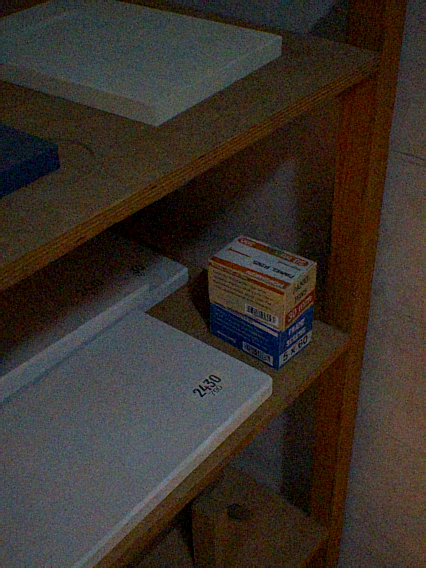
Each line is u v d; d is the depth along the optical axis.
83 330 0.961
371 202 0.914
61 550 0.735
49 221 0.545
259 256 0.950
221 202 1.164
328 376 1.082
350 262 0.958
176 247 1.284
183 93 0.679
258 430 0.901
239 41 0.772
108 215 0.564
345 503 1.266
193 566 1.204
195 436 0.847
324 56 0.791
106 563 0.751
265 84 0.735
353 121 0.859
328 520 1.244
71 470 0.811
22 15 0.846
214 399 0.891
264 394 0.910
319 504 1.239
